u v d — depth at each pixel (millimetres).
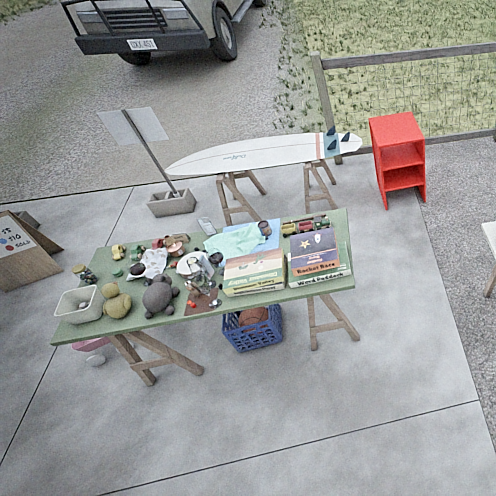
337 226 2657
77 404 2601
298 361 2807
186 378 2723
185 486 2271
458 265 3423
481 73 6068
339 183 4229
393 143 3378
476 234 3685
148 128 3334
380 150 3748
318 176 3532
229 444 2427
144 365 2466
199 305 2214
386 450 2399
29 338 2944
